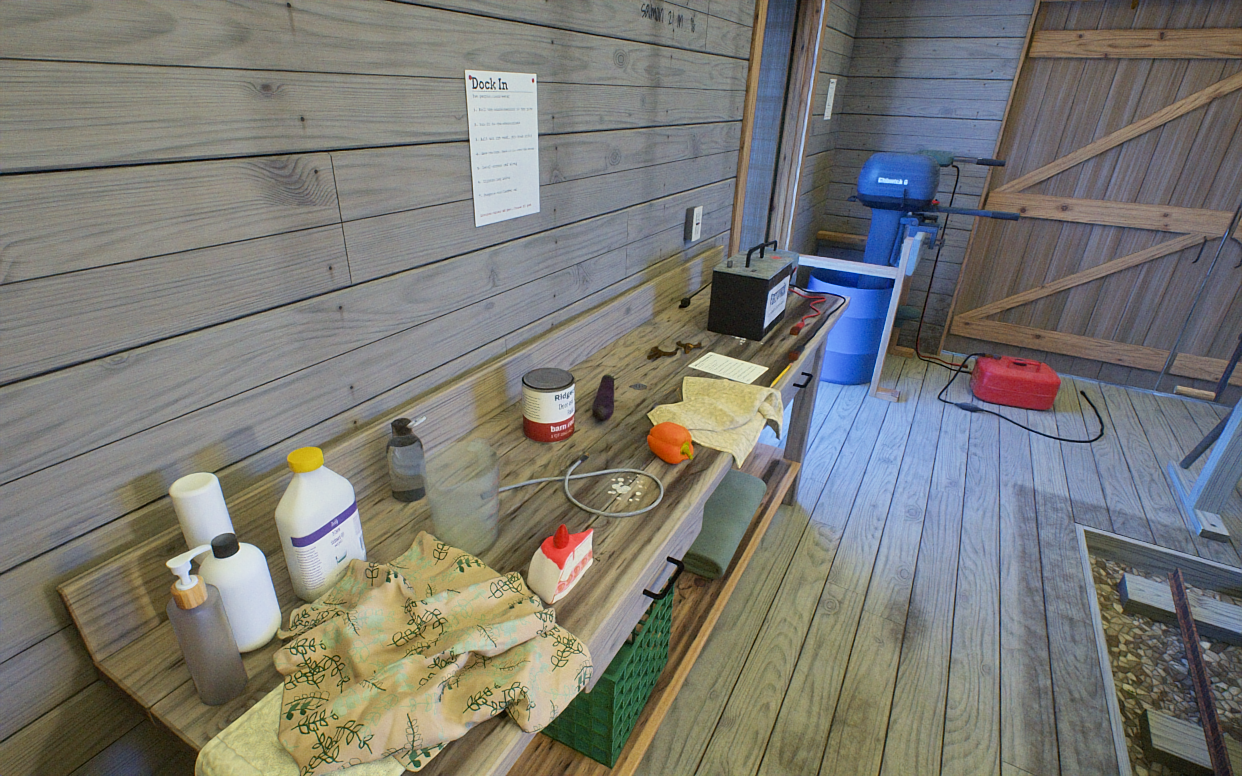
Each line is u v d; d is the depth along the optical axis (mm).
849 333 3557
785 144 3268
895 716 1735
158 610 820
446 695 724
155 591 810
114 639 780
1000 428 3285
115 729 847
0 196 620
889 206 3345
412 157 1057
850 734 1682
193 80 743
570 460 1225
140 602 797
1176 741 1858
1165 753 1839
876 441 3126
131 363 758
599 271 1711
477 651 757
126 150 702
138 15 682
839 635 1990
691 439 1219
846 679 1841
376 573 866
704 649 1924
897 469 2891
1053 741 1681
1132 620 2287
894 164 3249
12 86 609
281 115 845
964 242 3863
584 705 1485
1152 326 3620
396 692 694
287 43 829
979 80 3530
